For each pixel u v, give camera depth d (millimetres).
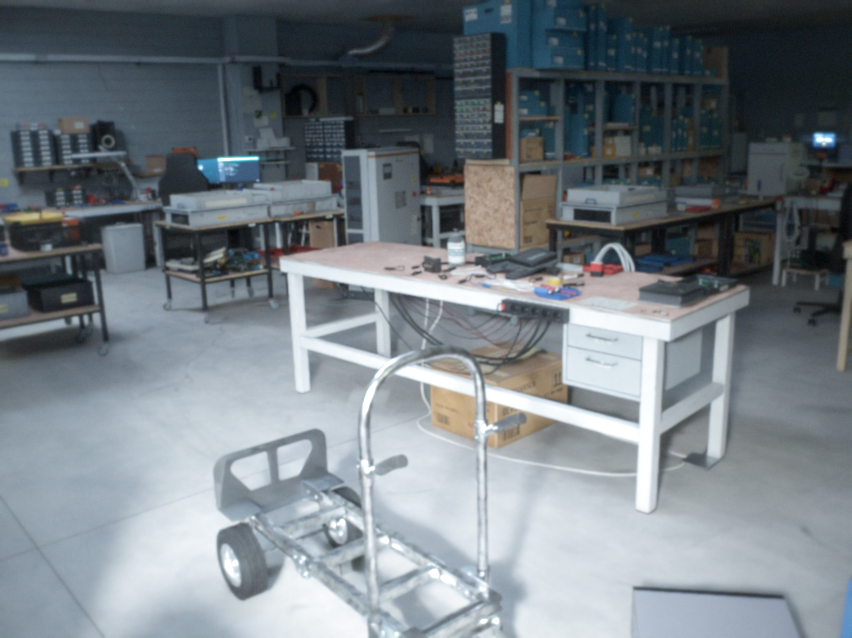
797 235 6909
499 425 2030
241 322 6386
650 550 2823
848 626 1038
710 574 2656
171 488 3430
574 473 3472
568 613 2474
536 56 5640
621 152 6604
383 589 2172
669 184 7197
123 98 9261
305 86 10817
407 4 9349
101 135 8909
